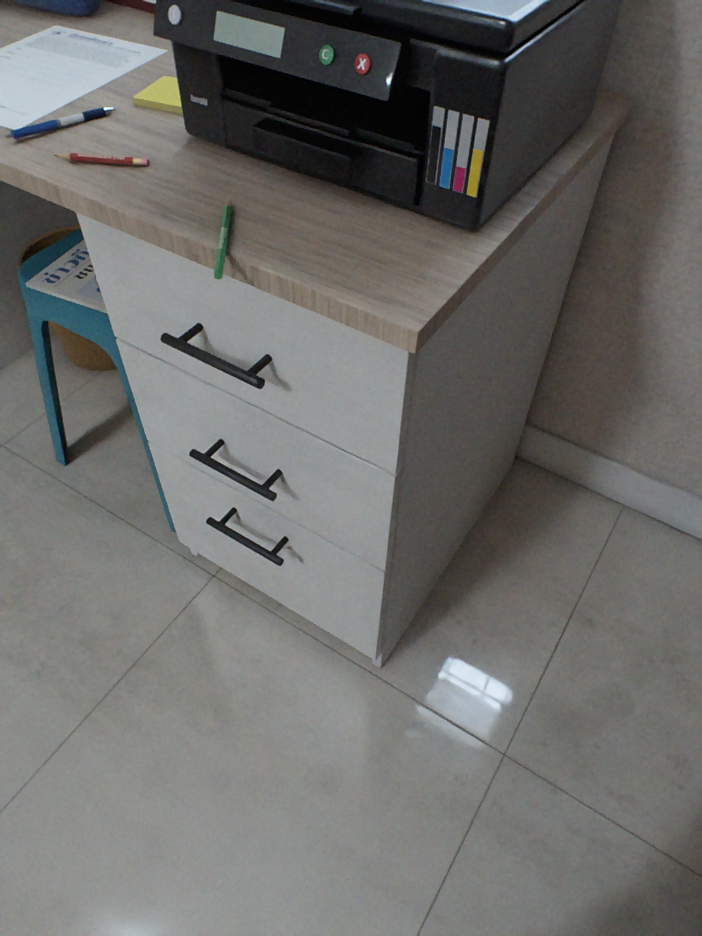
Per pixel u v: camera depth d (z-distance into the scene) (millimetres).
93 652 1175
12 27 1021
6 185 1445
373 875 967
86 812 1012
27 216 1518
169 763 1059
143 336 842
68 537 1328
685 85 884
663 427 1243
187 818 1010
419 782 1048
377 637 1042
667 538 1354
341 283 614
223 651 1181
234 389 806
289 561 1037
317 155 671
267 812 1017
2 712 1106
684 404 1188
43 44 978
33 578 1267
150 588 1259
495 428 1114
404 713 1117
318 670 1162
